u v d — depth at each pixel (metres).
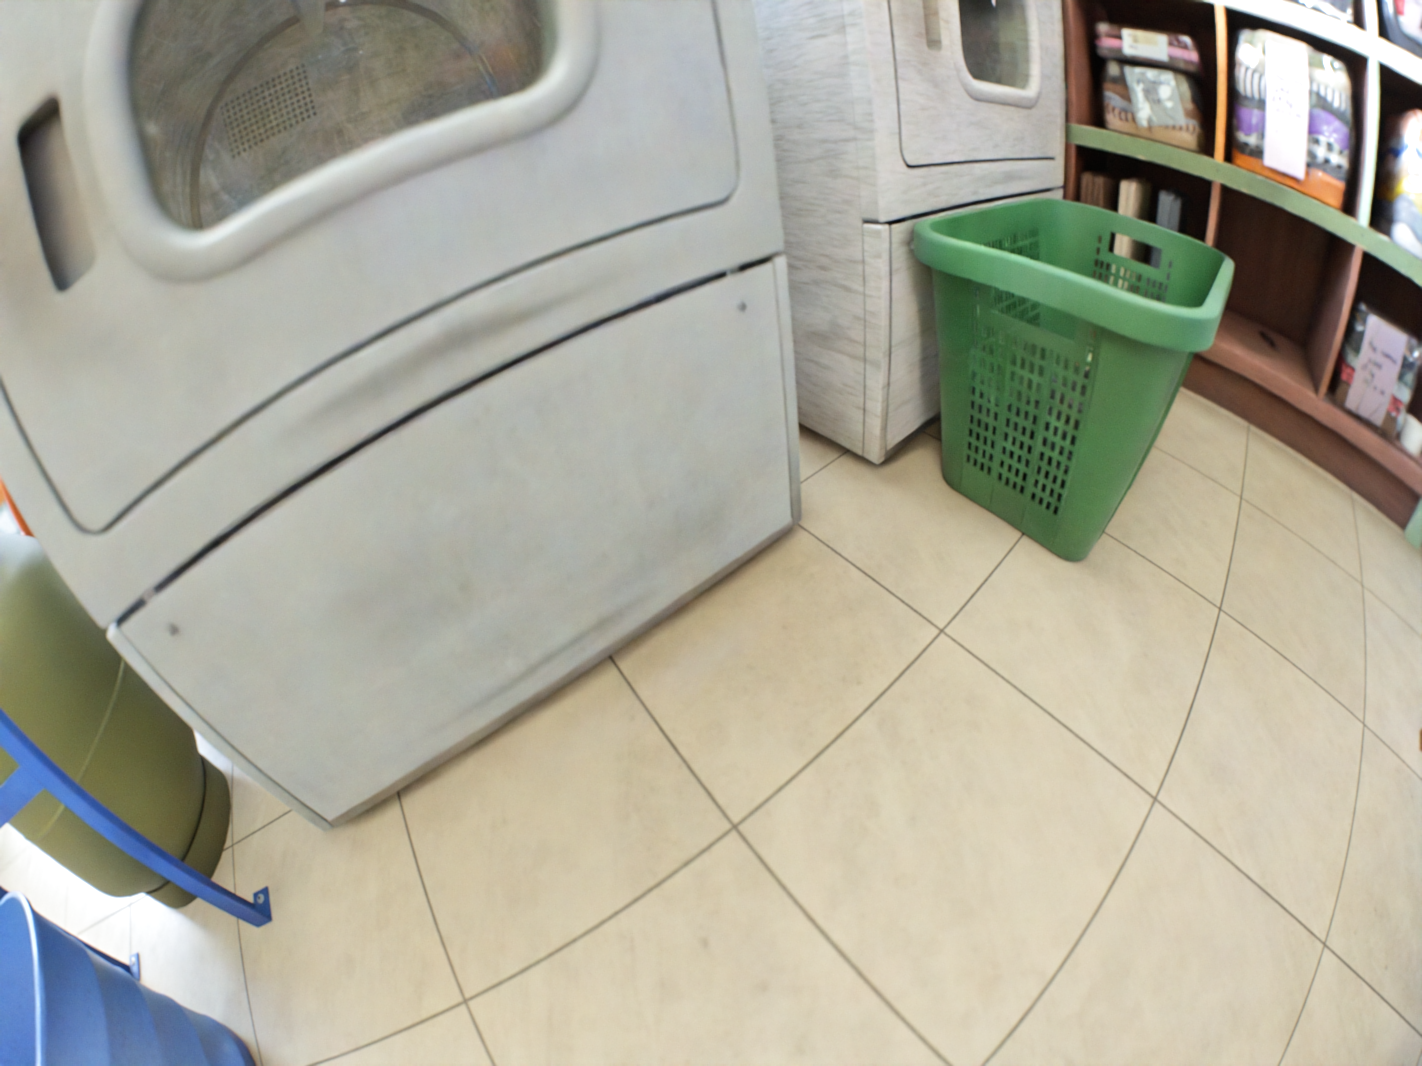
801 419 0.816
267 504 0.309
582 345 0.382
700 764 0.465
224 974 0.273
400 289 0.283
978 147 0.555
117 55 0.086
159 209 0.161
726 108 0.352
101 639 0.304
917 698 0.472
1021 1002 0.241
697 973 0.321
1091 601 0.497
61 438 0.153
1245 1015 0.125
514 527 0.414
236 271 0.209
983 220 0.581
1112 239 0.890
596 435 0.424
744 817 0.419
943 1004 0.261
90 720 0.247
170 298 0.185
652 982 0.318
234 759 0.314
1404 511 0.316
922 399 0.715
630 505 0.478
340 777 0.395
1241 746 0.304
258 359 0.240
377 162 0.233
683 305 0.418
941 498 0.676
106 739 0.262
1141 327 0.314
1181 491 0.579
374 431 0.313
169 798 0.325
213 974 0.268
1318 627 0.335
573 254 0.345
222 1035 0.199
